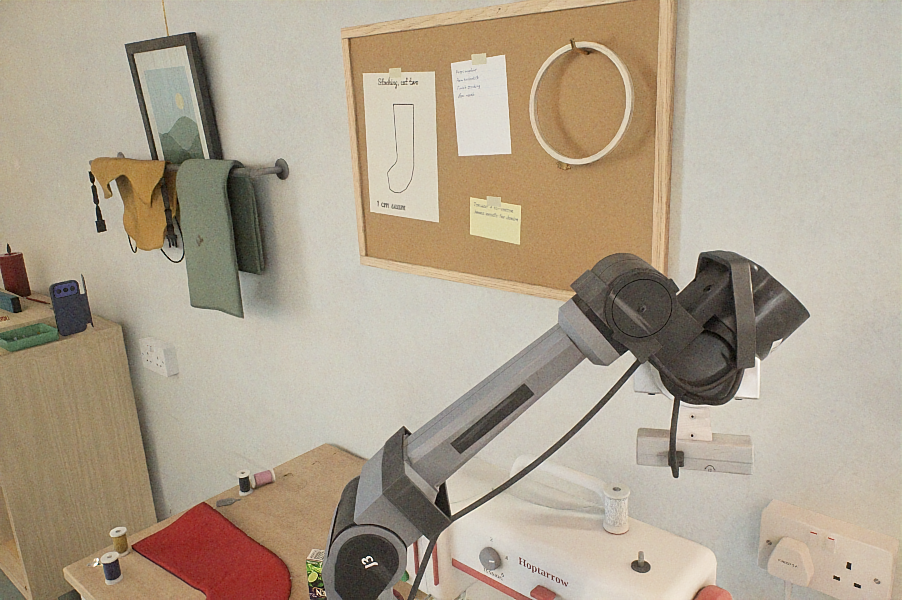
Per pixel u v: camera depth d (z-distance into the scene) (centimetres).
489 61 104.7
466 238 116.1
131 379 226.8
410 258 126.1
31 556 202.1
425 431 54.9
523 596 73.4
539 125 99.5
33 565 202.9
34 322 206.9
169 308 196.6
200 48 156.2
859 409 82.7
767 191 83.8
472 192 112.9
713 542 99.7
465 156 112.2
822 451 86.6
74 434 205.9
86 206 218.2
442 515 51.6
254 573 113.5
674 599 63.6
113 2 177.2
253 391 176.3
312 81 133.7
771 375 88.6
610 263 52.9
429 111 114.9
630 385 102.7
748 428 92.3
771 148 82.4
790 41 78.4
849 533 84.6
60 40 202.7
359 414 148.8
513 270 111.1
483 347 120.4
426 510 51.6
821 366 84.4
